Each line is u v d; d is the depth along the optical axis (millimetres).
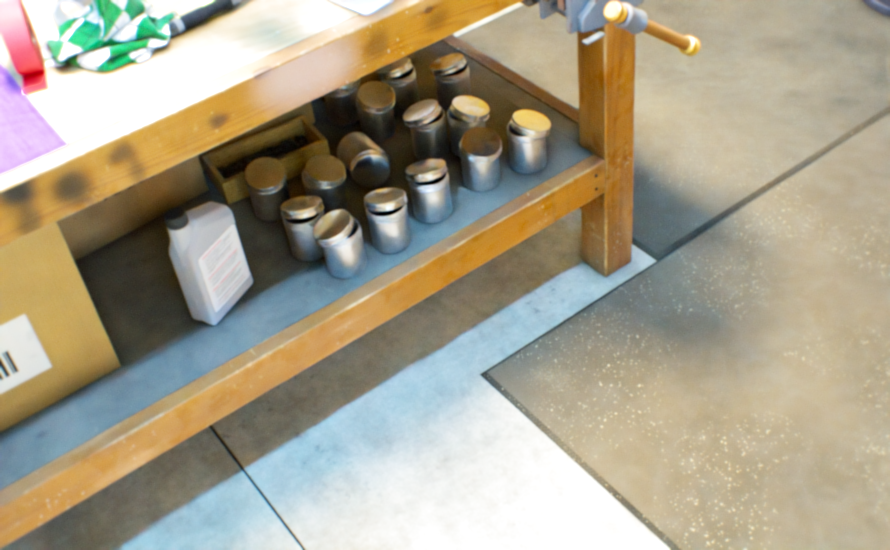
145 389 1964
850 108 2977
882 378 2254
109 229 2280
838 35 3261
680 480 2114
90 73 1677
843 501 2041
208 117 1611
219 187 2363
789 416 2204
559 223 2748
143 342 2057
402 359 2447
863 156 2813
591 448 2194
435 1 1767
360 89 2429
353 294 2096
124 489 2248
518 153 2299
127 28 1686
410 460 2229
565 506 2106
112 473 1909
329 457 2256
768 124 2960
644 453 2172
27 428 1921
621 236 2526
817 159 2828
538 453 2209
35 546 2162
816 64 3156
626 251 2572
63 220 2196
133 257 2253
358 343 2499
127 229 2310
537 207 2273
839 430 2166
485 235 2214
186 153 1619
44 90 1652
